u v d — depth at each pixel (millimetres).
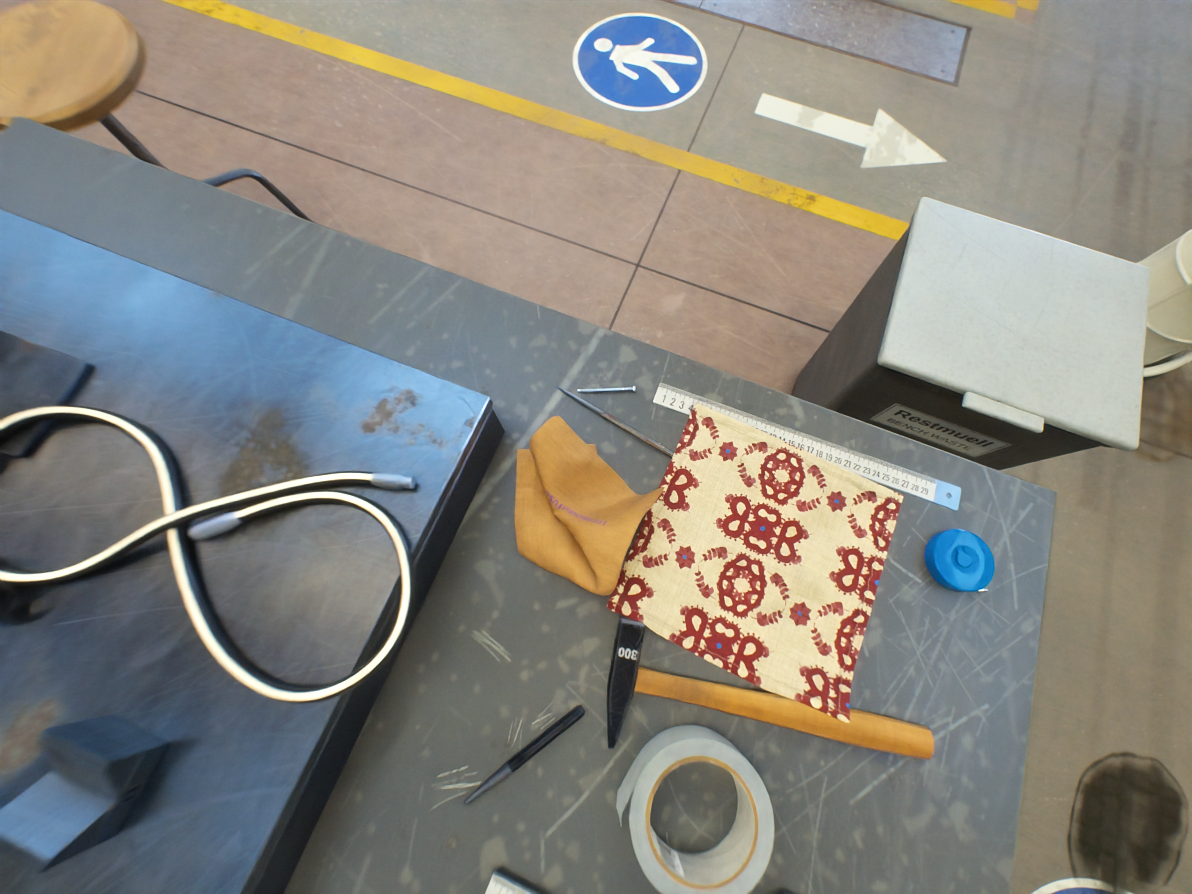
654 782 373
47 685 349
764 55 1789
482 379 518
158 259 553
